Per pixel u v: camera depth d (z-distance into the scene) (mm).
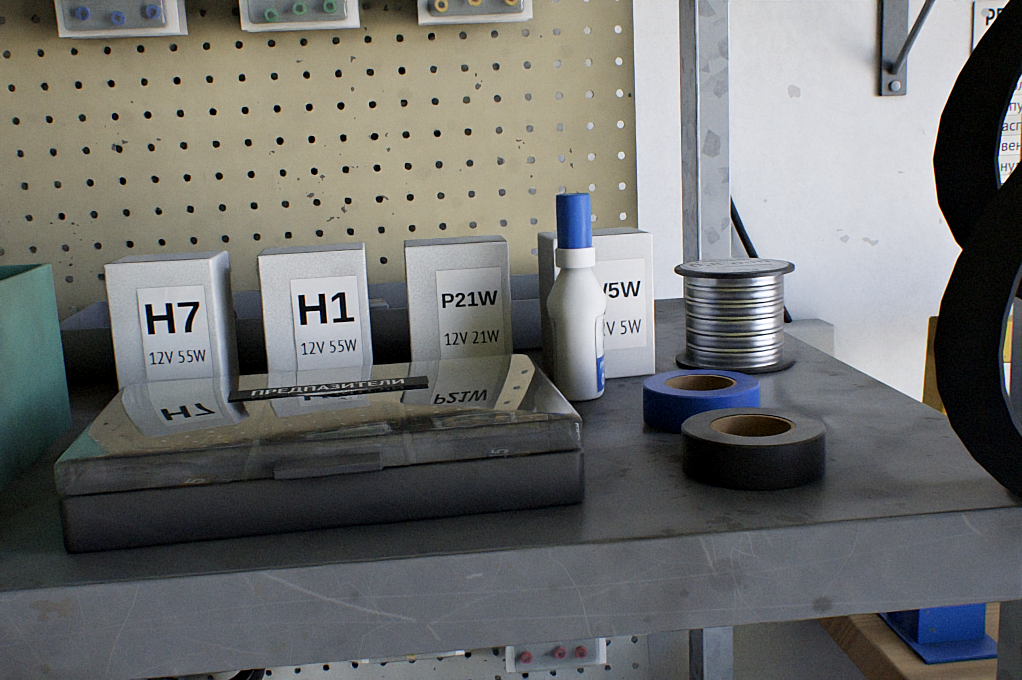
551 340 586
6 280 496
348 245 626
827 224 980
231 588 371
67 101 819
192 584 369
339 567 373
